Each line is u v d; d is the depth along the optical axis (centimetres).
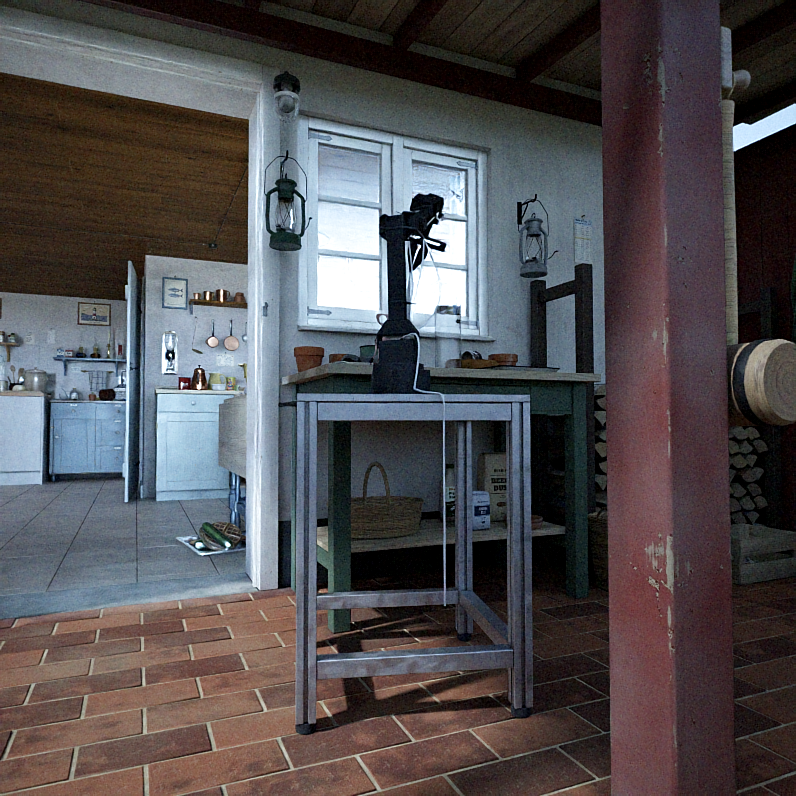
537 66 254.9
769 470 274.5
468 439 168.6
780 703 129.6
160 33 211.7
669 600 60.1
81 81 222.6
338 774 103.7
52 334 651.1
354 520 193.5
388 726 120.0
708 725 61.2
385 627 177.9
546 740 114.5
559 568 249.6
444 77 250.4
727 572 63.0
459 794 98.5
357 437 235.2
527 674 123.4
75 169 328.4
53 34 196.8
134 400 494.2
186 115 271.0
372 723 121.2
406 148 253.5
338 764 106.7
